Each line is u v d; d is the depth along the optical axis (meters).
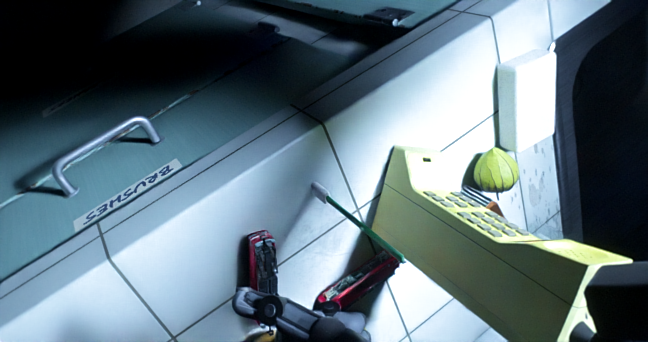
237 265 0.450
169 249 0.413
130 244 0.398
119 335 0.417
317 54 0.587
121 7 1.103
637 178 0.882
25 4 1.012
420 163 0.479
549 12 0.535
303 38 0.707
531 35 0.530
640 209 0.832
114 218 0.436
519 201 0.619
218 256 0.438
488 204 0.527
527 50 0.535
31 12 1.022
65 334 0.394
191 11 0.960
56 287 0.385
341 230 0.495
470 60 0.500
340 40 0.656
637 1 0.598
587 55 0.893
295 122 0.460
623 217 0.831
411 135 0.496
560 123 0.600
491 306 0.383
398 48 0.509
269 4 0.897
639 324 0.140
